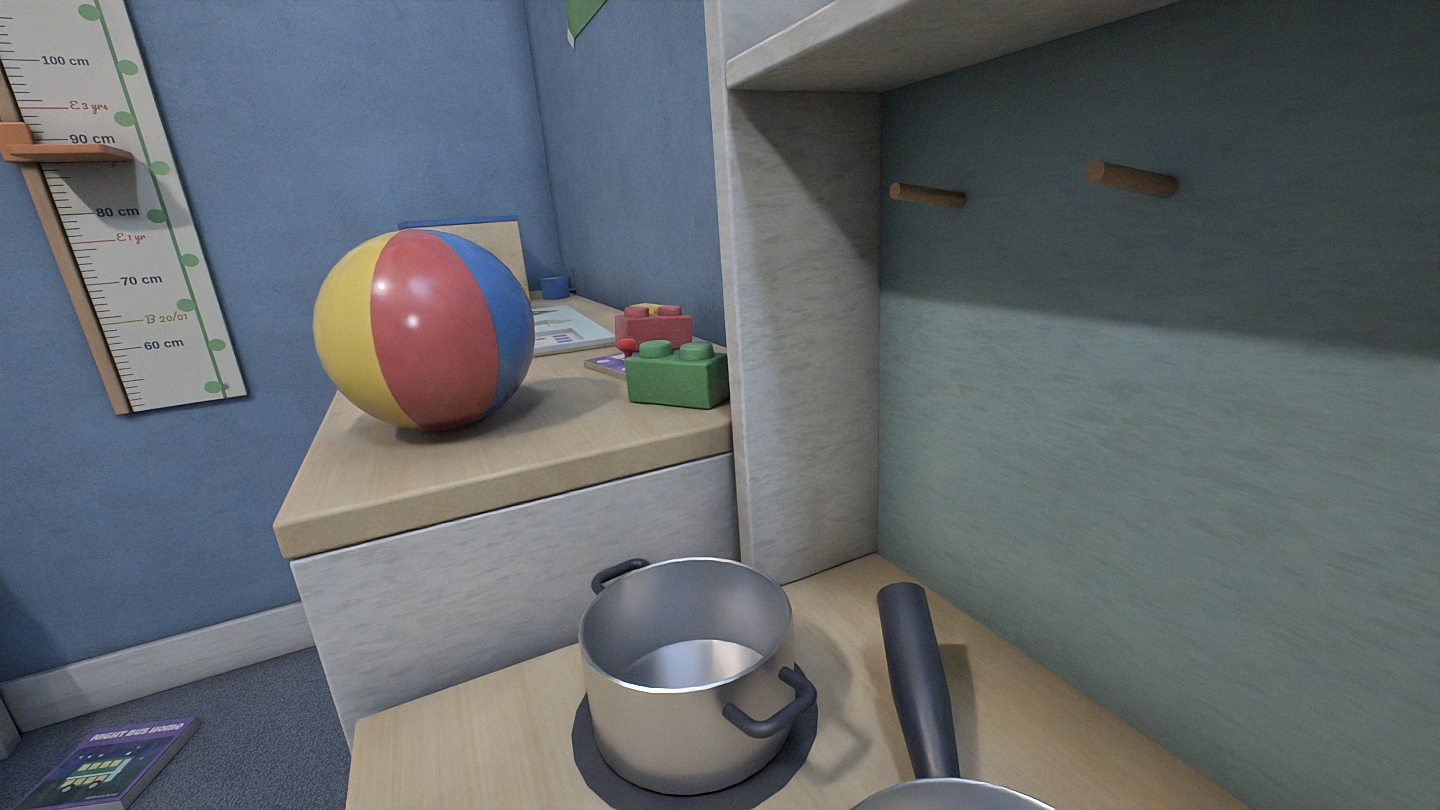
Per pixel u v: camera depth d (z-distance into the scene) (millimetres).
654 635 314
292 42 958
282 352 1050
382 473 317
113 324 936
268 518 1100
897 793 210
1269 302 187
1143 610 242
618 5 684
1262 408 194
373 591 295
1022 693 278
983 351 289
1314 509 187
